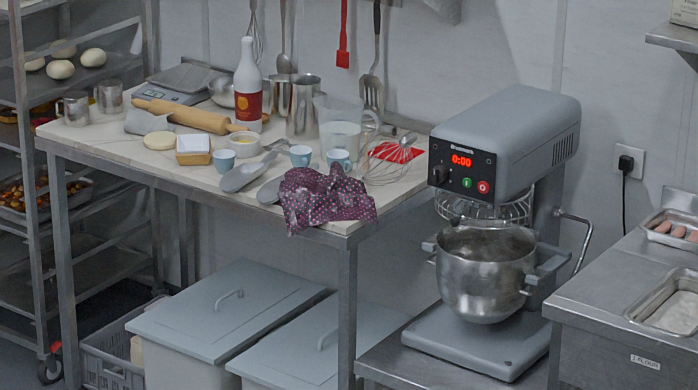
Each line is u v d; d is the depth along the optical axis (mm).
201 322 4409
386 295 4621
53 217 4438
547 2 3935
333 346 4294
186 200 4899
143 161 4093
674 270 3600
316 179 3962
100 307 5228
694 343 3294
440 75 4216
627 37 3834
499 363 3789
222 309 4481
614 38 3857
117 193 4885
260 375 4153
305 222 3781
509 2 4002
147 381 4475
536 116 3712
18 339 4750
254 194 3909
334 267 4707
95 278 4917
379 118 4360
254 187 3948
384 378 3834
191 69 4613
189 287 4610
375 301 4656
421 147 4208
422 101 4284
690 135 3826
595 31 3882
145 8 4678
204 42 4697
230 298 4544
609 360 3420
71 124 4304
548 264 3825
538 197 3882
